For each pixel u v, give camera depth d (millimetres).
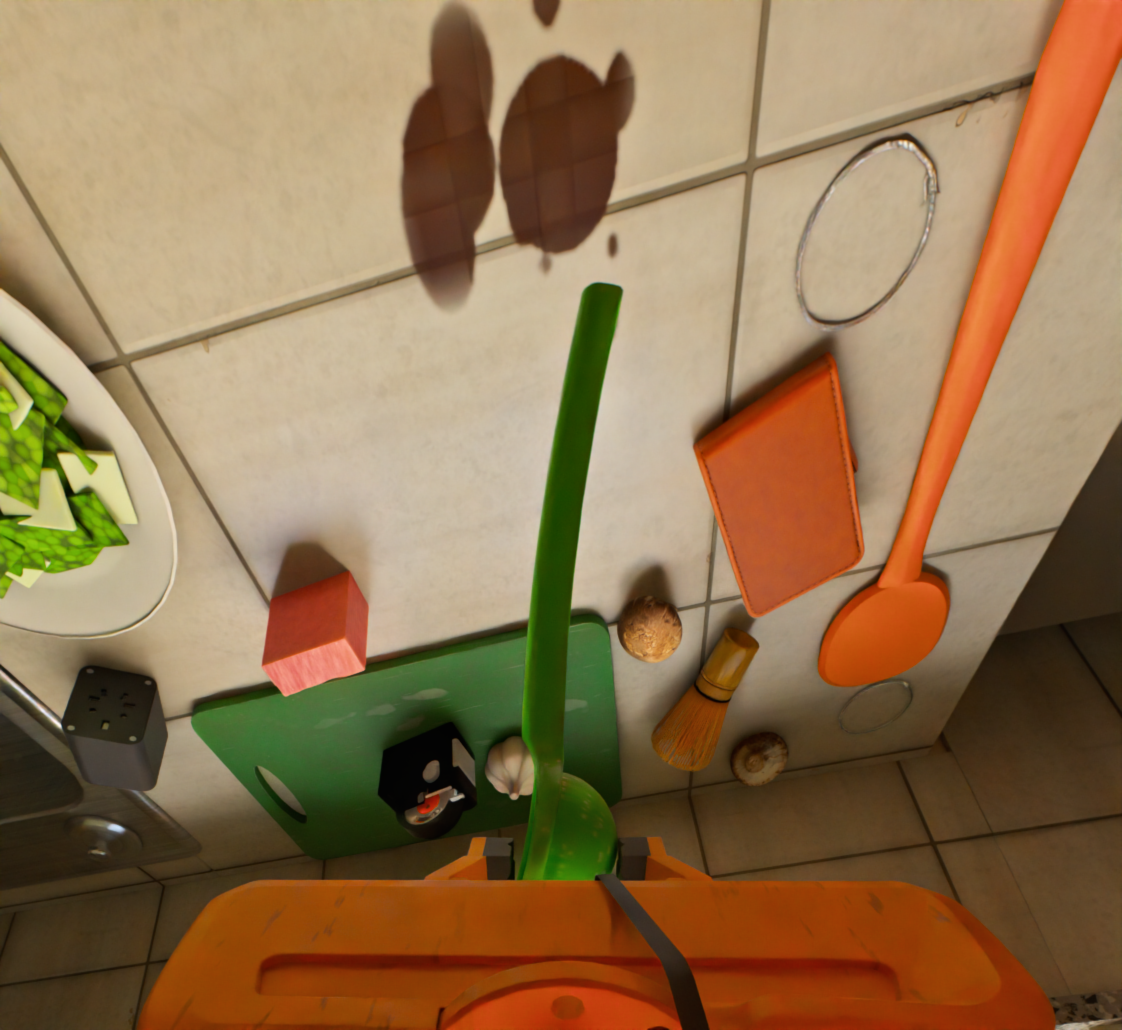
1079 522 446
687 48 234
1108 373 334
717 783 614
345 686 470
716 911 155
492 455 349
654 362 317
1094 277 299
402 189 261
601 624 439
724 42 233
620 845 210
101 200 258
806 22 231
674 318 302
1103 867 520
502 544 394
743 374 324
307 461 346
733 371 322
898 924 148
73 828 599
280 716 491
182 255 273
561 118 246
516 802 604
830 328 308
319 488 359
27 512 329
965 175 267
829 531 374
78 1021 655
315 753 529
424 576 409
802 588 402
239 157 250
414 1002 131
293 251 274
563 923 153
